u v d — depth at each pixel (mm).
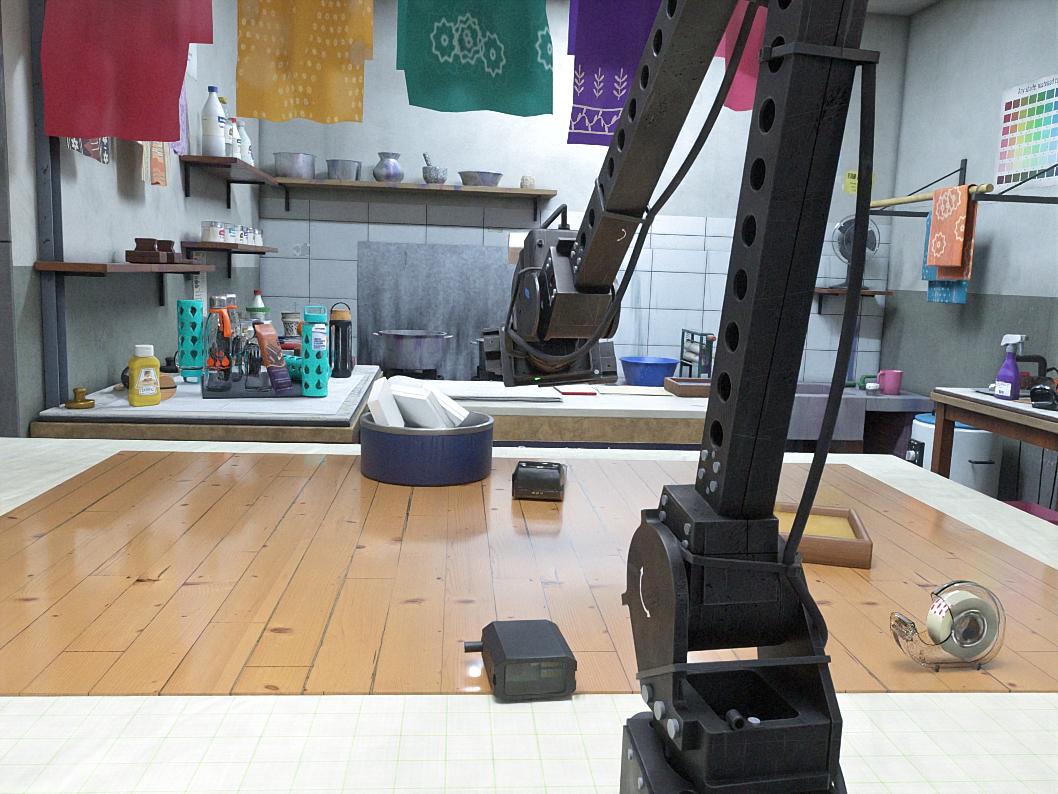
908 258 4691
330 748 617
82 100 1973
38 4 1959
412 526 1142
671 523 488
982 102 4079
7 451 1501
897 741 654
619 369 4822
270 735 631
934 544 1146
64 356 2122
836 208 4830
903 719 687
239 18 1959
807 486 441
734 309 448
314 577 944
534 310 758
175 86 1958
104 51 1953
